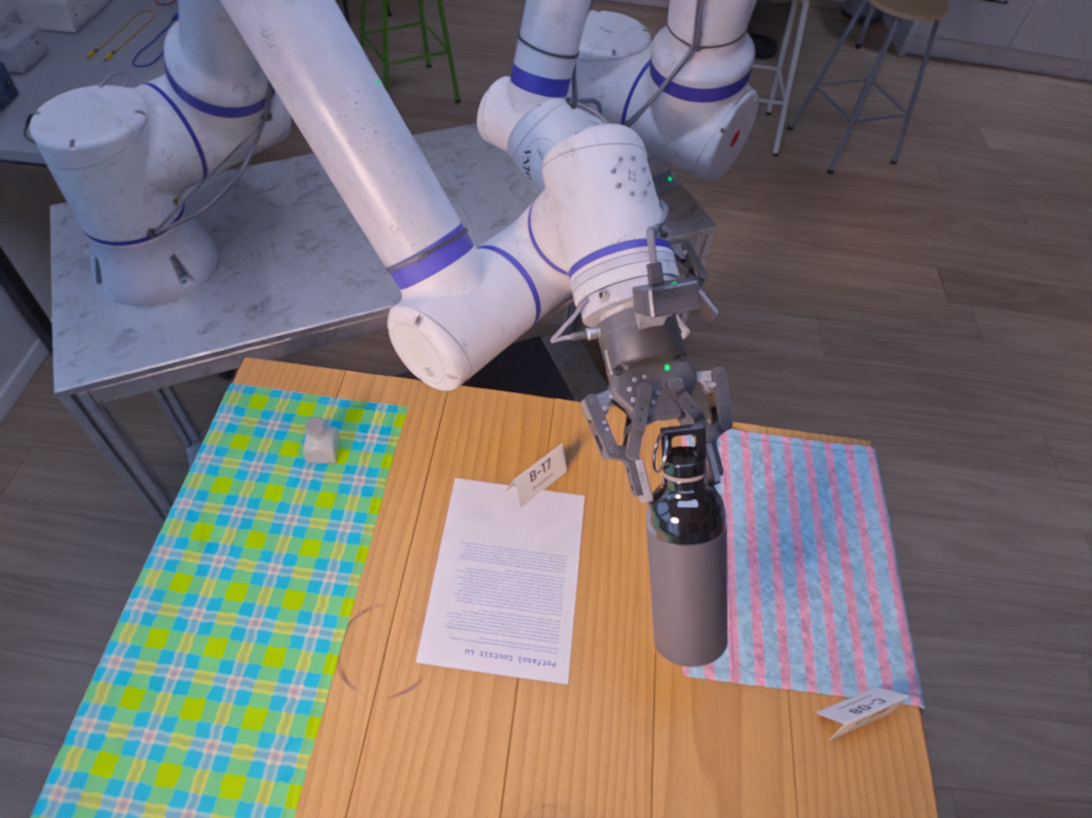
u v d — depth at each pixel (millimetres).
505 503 899
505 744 732
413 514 883
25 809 1463
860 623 827
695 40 995
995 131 3305
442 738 732
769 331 2424
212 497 880
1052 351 2452
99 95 994
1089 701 1728
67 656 1657
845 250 2705
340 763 712
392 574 835
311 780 701
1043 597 1891
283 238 1251
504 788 716
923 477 2104
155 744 710
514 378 1917
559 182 654
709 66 1031
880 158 3097
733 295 2519
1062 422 2262
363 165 625
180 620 787
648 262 623
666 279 632
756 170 2981
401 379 1008
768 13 3579
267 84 1021
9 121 1577
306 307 1156
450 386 694
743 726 755
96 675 746
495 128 1043
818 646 808
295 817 680
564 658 788
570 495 911
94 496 1910
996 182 3050
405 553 852
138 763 698
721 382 651
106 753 701
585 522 890
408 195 640
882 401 2270
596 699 764
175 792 685
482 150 1440
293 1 577
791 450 968
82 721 716
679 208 1365
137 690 739
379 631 794
